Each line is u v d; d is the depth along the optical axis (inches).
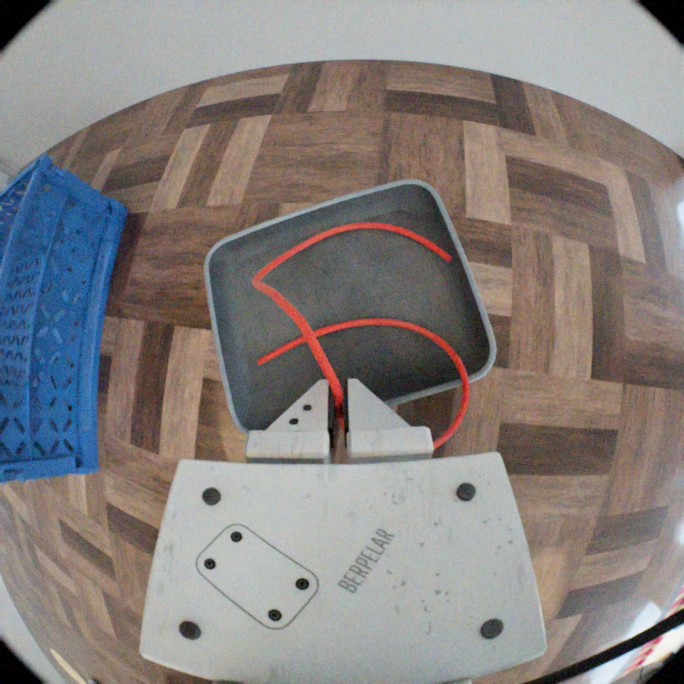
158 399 9.36
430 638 2.24
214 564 2.91
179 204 10.23
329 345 8.63
